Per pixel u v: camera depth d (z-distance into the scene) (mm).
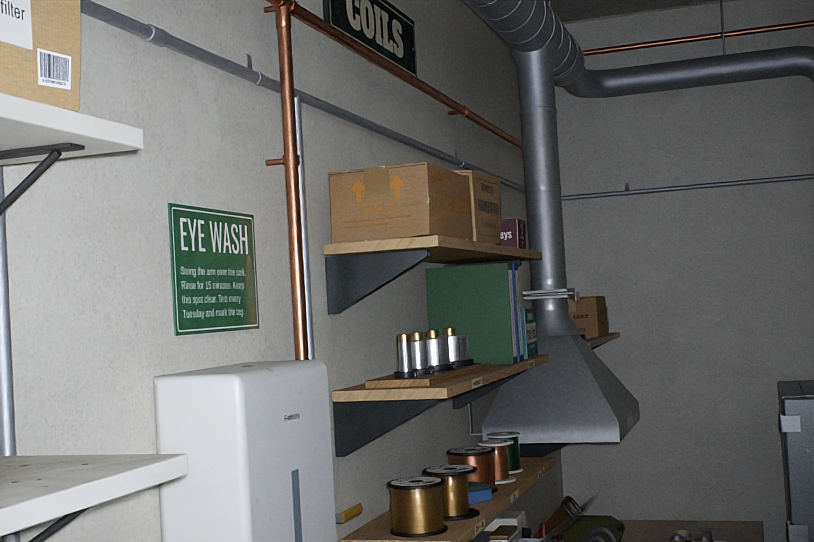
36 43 853
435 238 1788
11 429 1063
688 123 3882
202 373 1359
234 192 1606
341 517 1699
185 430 1330
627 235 3947
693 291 3869
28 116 814
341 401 1839
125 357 1301
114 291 1288
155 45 1416
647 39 3932
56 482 818
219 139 1571
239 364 1551
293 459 1438
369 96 2216
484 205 2138
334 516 1561
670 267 3896
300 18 1776
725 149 3839
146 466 884
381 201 1841
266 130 1728
